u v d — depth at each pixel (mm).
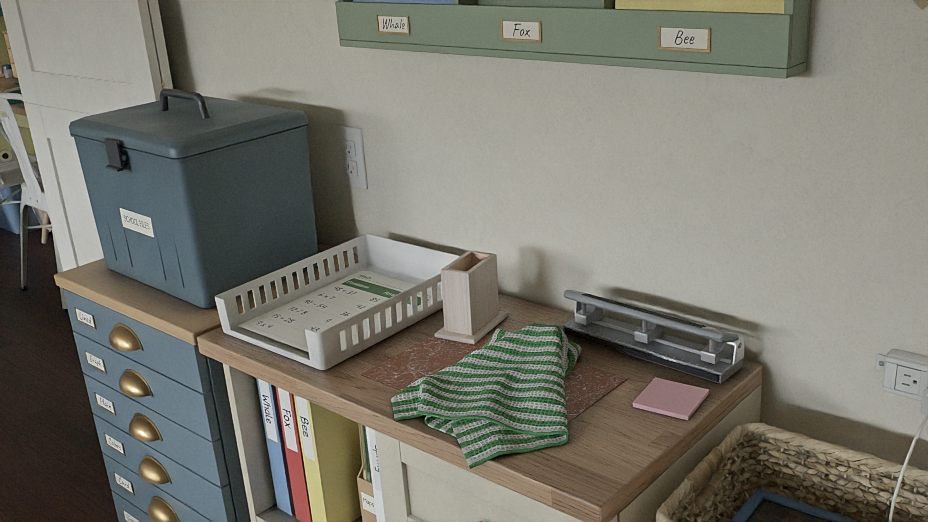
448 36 1450
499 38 1385
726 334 1259
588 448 1149
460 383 1284
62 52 2214
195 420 1646
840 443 1295
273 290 1692
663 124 1321
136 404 1790
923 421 1091
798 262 1252
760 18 1117
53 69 2270
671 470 1157
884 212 1155
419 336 1474
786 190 1231
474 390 1262
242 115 1670
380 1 1558
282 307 1595
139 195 1649
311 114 1828
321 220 1914
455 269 1454
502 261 1613
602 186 1424
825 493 1192
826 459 1177
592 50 1286
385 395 1305
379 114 1700
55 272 4070
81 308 1818
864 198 1166
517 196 1544
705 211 1320
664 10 1199
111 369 1816
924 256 1139
